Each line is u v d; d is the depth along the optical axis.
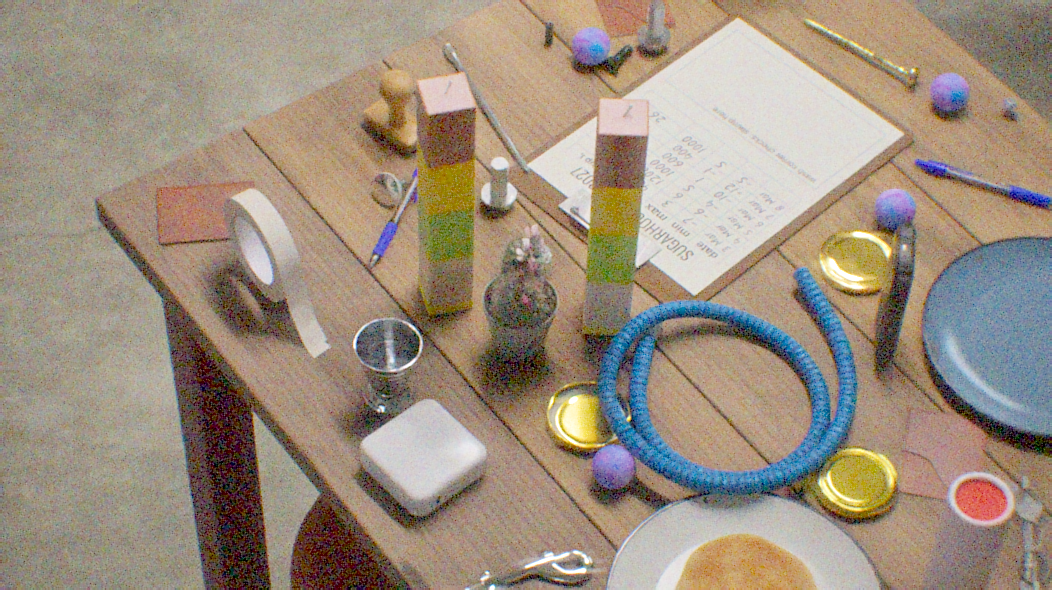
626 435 1.929
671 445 1.971
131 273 3.049
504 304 1.946
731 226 2.118
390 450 1.925
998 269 2.091
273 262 1.993
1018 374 2.024
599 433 1.976
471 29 2.273
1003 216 2.142
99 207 2.123
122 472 2.854
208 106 3.238
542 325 1.973
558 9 2.294
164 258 2.083
